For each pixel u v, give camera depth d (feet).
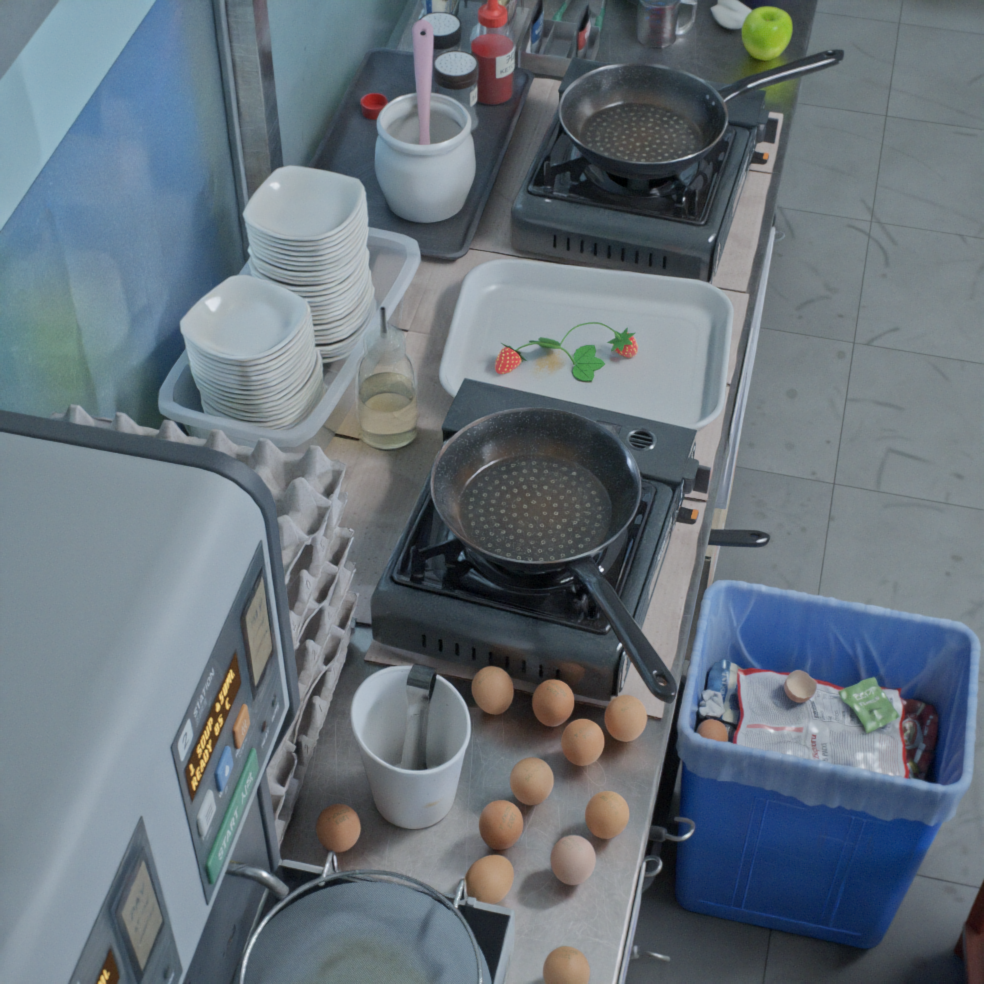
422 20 7.870
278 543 4.254
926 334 11.640
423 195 7.790
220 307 6.795
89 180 7.780
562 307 7.582
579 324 7.303
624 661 6.001
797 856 8.048
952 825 9.081
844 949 8.597
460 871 5.747
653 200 7.676
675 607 6.487
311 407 6.915
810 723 7.986
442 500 6.181
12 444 4.093
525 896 5.687
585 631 6.061
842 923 8.435
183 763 3.824
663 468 6.540
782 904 8.431
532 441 6.442
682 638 6.410
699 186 7.762
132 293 8.333
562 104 7.709
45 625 3.731
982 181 12.768
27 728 3.552
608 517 6.244
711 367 7.323
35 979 3.256
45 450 4.080
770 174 8.291
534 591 6.165
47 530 3.913
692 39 9.061
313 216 6.967
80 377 7.305
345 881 5.380
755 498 10.625
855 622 8.045
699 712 8.052
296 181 7.059
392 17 14.160
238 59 6.989
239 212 7.532
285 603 4.420
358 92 8.635
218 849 4.184
